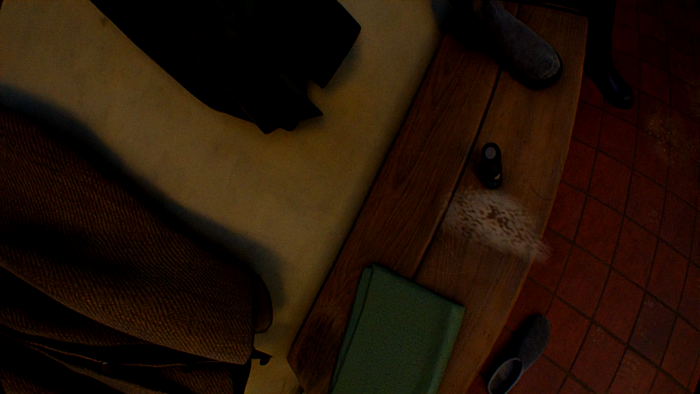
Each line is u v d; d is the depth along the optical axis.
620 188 0.501
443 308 0.366
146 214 0.241
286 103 0.212
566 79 0.344
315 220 0.515
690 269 0.253
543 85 0.360
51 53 0.128
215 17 0.138
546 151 0.347
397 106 0.573
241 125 0.348
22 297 0.088
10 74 0.087
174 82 0.260
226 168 0.352
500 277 0.346
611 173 0.533
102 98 0.197
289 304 0.543
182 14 0.137
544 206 0.329
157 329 0.190
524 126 0.385
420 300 0.397
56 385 0.099
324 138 0.462
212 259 0.294
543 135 0.357
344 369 0.438
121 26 0.132
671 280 0.303
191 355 0.252
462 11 0.428
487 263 0.366
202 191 0.336
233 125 0.339
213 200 0.352
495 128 0.422
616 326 0.411
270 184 0.416
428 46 0.579
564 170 0.655
